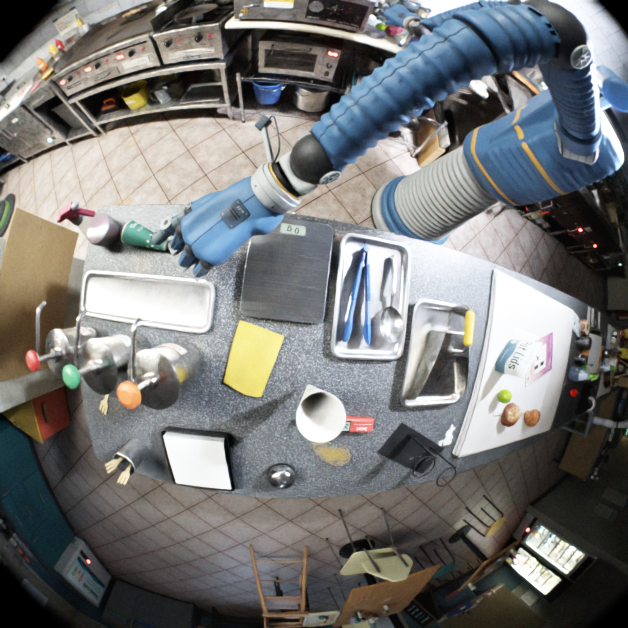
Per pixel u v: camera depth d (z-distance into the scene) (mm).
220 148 1314
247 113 1337
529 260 1926
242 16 437
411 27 401
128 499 1152
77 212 291
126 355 383
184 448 478
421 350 650
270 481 531
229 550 1337
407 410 648
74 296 1041
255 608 1351
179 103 1039
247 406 556
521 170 533
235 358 540
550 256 2044
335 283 597
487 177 678
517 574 1519
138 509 1168
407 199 1199
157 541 1177
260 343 553
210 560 1288
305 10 443
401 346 618
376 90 183
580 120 157
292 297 558
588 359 900
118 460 393
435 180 973
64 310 910
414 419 655
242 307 535
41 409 728
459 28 89
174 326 507
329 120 235
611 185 1080
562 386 852
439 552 1858
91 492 1045
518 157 502
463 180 844
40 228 576
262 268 543
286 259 554
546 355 781
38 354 232
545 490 2437
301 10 442
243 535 1371
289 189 315
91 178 1074
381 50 996
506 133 499
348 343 605
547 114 325
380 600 857
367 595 826
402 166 1592
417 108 194
